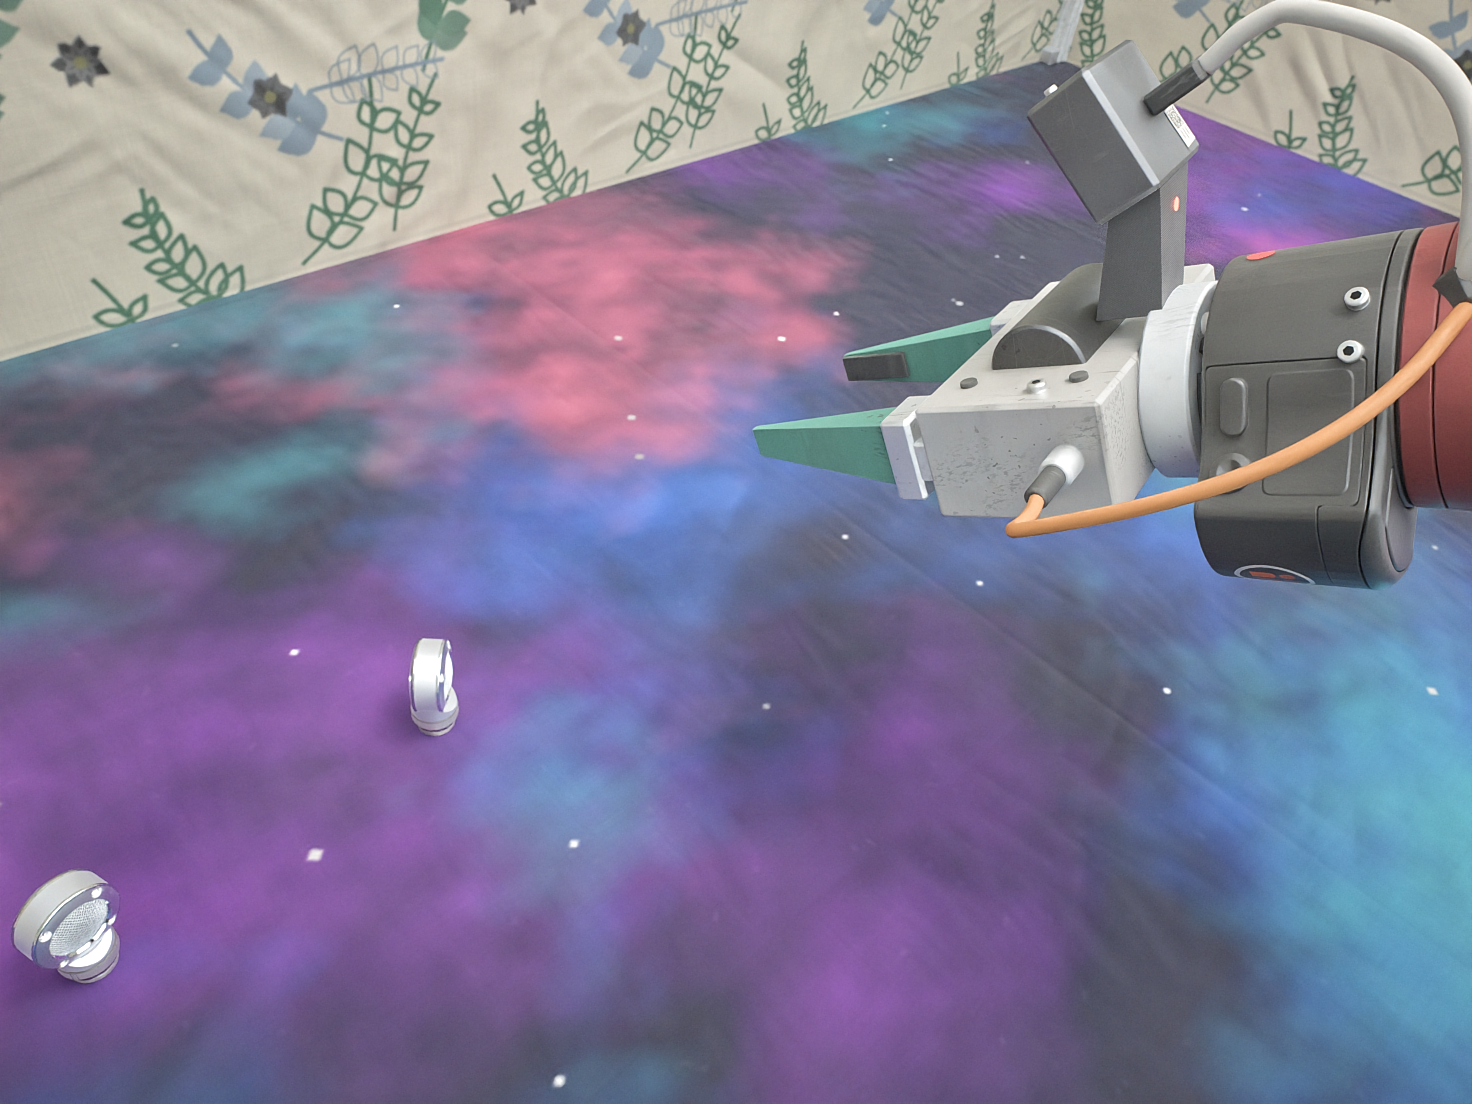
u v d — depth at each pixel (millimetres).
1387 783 607
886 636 649
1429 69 277
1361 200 1216
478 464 725
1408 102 1199
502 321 855
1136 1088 469
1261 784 597
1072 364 359
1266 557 327
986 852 547
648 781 557
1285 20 303
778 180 1097
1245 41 312
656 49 995
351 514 678
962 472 371
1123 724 618
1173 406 344
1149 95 331
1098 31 1414
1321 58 1243
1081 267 399
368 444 729
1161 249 340
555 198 1011
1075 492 349
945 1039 475
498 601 637
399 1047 449
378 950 478
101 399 734
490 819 531
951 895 527
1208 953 519
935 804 565
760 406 808
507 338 838
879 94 1257
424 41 835
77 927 429
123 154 732
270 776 536
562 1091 443
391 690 582
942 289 967
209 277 822
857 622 655
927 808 563
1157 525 754
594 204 1016
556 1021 464
